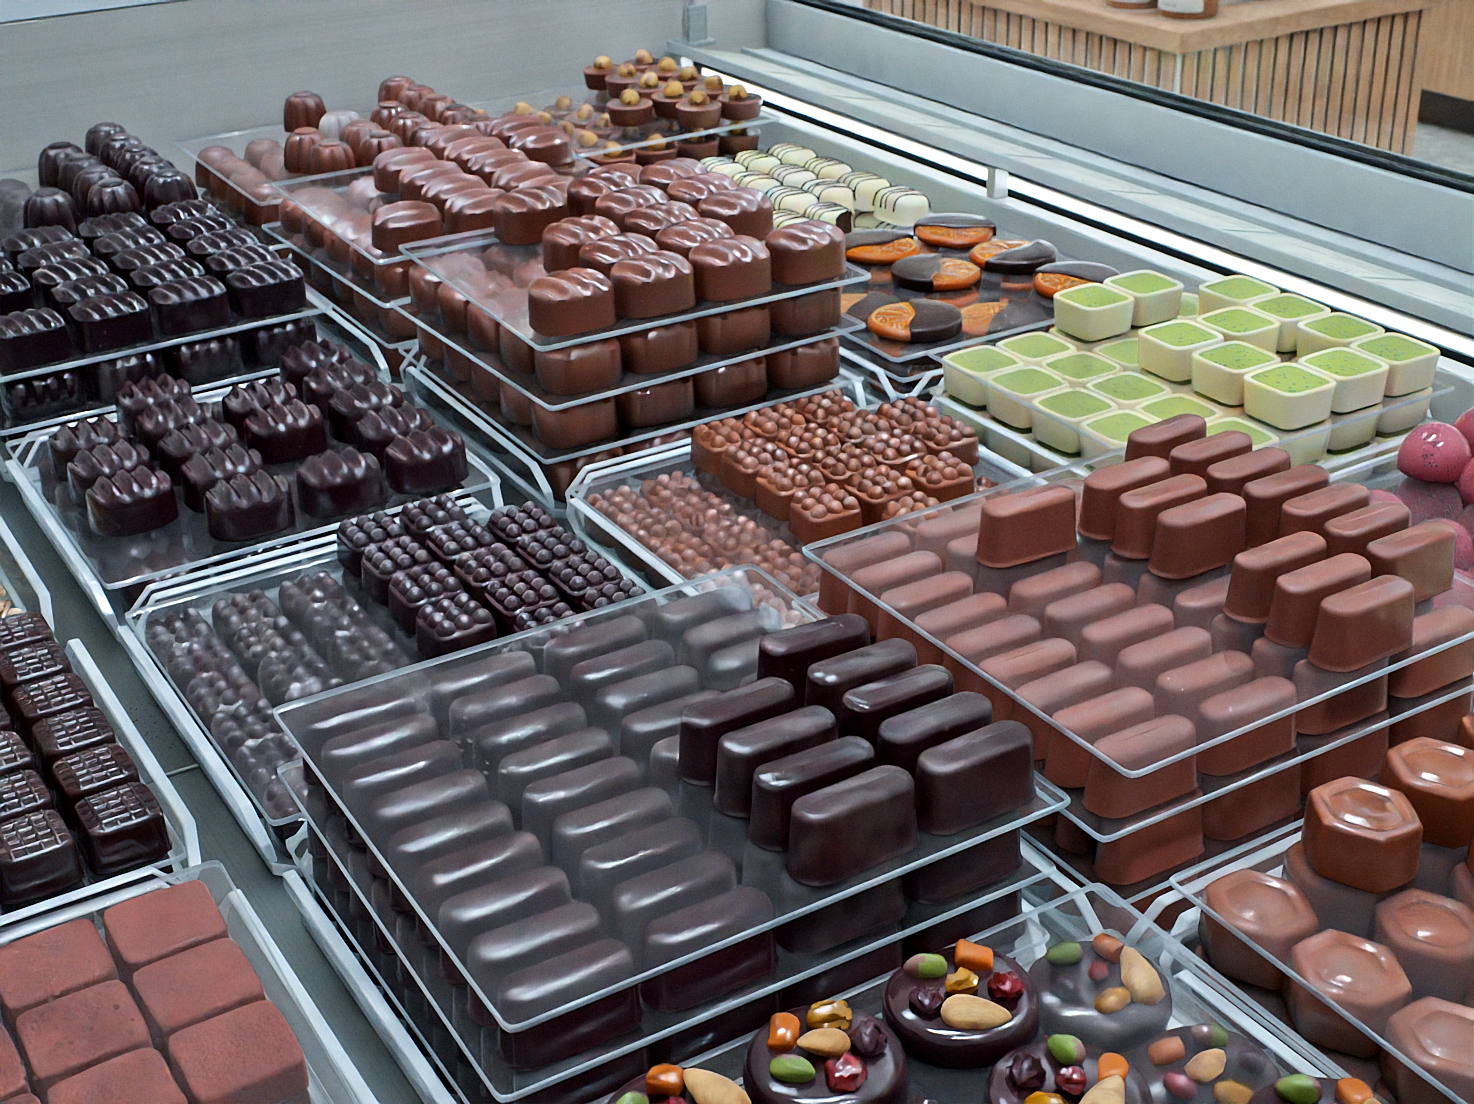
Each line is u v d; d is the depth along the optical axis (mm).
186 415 822
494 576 700
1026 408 837
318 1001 546
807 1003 489
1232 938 504
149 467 788
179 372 896
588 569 698
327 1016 540
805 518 741
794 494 752
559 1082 451
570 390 804
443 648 662
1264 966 502
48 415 868
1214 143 1051
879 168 1177
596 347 805
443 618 668
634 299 811
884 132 1193
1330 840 510
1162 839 544
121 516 752
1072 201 1057
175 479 796
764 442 798
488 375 860
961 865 502
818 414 824
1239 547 623
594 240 861
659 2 1360
